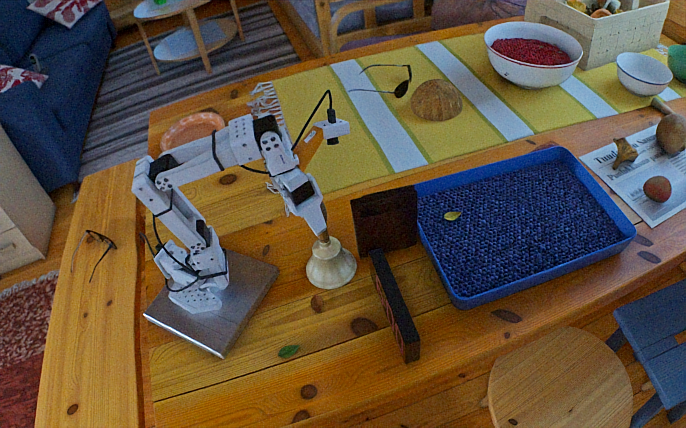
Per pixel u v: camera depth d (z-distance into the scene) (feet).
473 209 2.413
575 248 2.136
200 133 3.312
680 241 2.130
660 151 2.608
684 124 2.407
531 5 3.525
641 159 2.579
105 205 4.550
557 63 3.070
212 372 2.039
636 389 3.821
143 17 8.109
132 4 11.843
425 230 2.360
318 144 1.818
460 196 2.494
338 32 7.210
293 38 9.814
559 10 3.247
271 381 1.978
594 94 3.105
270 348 2.091
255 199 2.781
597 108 2.984
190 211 1.935
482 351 1.937
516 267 2.120
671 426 3.491
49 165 6.485
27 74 6.756
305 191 1.821
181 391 1.988
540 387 2.652
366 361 1.987
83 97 8.117
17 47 8.100
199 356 2.104
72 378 3.187
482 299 2.013
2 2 8.119
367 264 2.342
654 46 3.542
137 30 12.287
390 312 1.954
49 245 6.371
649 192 2.318
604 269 2.106
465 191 2.504
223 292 2.269
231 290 2.271
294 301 2.250
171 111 3.682
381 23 7.852
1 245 5.636
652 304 2.870
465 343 1.974
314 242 2.488
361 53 3.883
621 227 2.168
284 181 1.798
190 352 2.124
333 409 1.859
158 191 1.683
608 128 2.829
